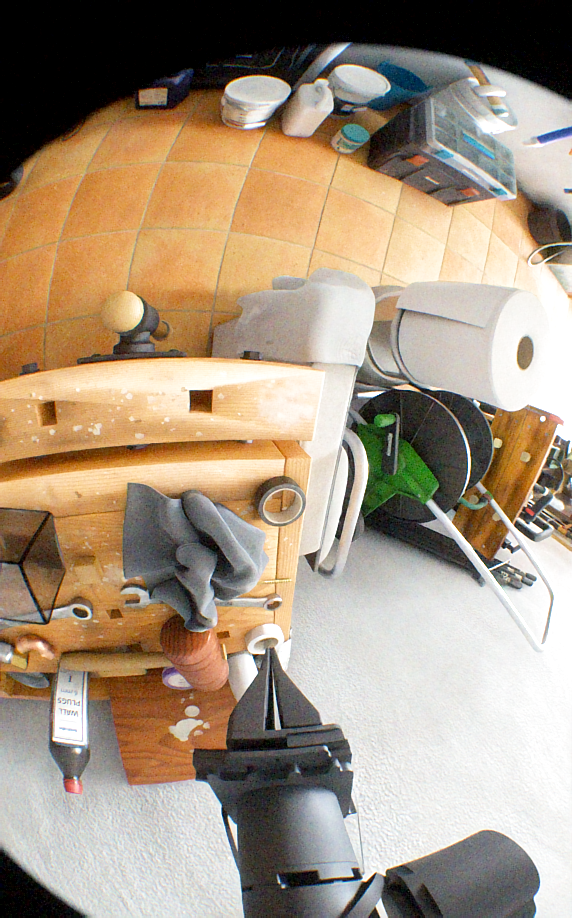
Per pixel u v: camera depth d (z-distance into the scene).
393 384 0.702
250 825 0.066
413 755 0.402
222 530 0.218
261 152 0.349
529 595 0.904
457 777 0.356
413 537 1.019
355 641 0.640
